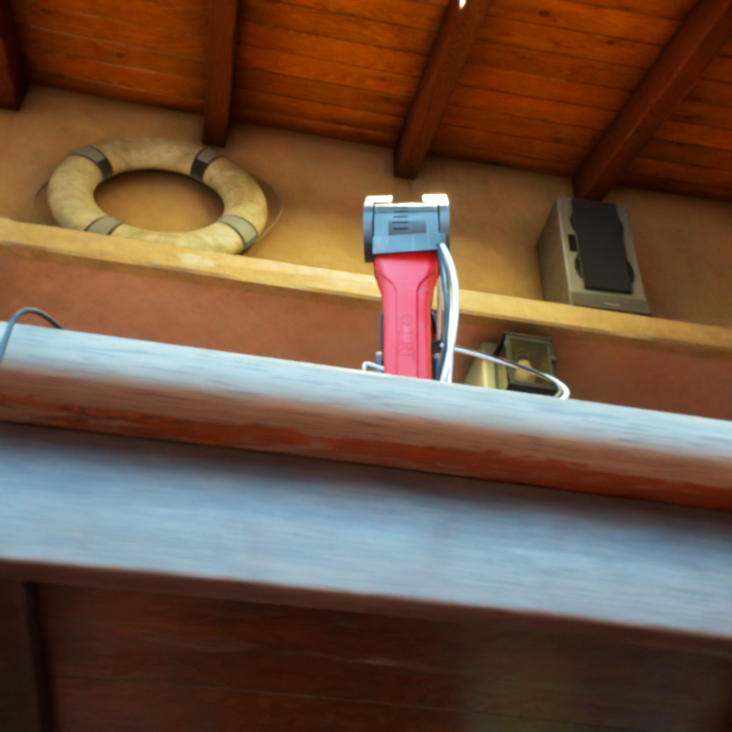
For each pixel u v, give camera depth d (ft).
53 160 10.378
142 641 2.947
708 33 8.897
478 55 10.016
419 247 3.355
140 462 2.070
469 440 2.099
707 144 11.104
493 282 10.535
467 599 2.021
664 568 2.158
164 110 11.196
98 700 3.325
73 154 9.982
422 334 3.284
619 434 2.119
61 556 1.916
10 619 2.588
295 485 2.106
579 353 9.548
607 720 3.356
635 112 10.200
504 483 2.214
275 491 2.088
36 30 10.216
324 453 2.152
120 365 1.978
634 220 11.600
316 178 11.002
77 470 2.032
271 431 2.090
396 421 2.057
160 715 3.429
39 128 10.626
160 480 2.053
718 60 9.877
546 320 9.240
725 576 2.176
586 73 10.157
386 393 2.058
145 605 2.757
